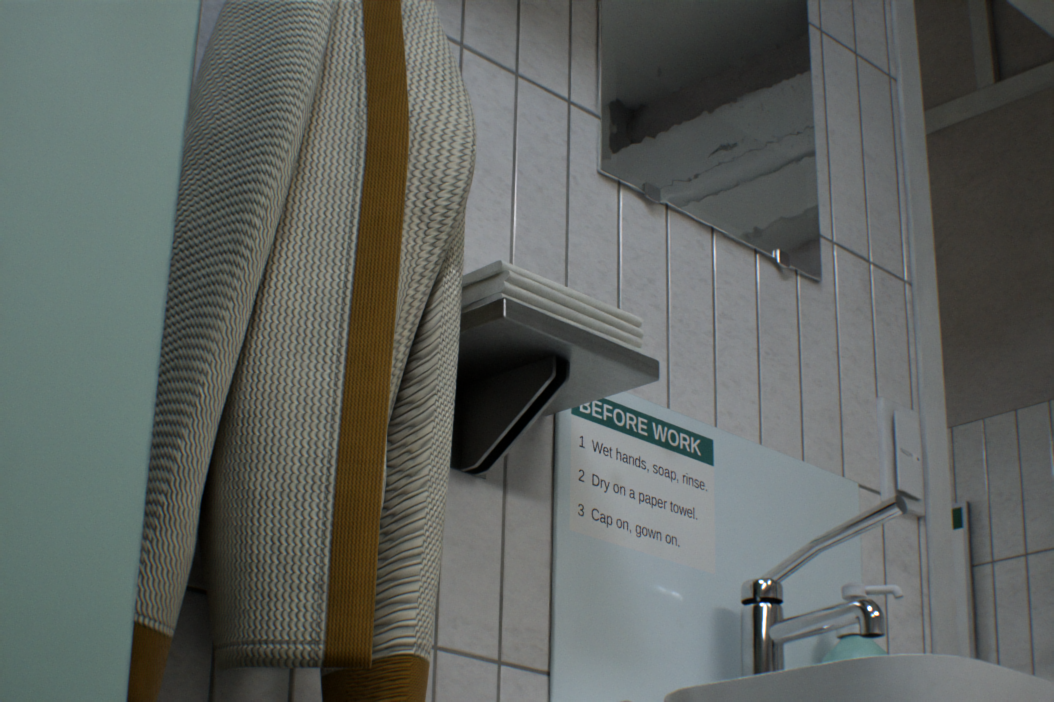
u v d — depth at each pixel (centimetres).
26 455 54.4
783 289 184.1
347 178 124.3
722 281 176.9
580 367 142.6
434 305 128.6
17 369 54.9
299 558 112.4
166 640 111.6
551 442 153.3
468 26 160.0
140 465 57.3
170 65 62.5
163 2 63.0
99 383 57.0
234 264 117.5
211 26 138.3
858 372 190.1
